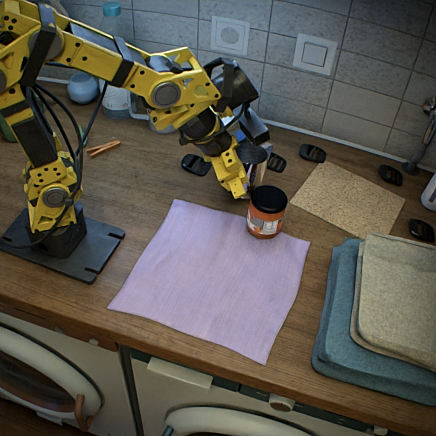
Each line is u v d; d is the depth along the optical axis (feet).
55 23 1.724
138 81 2.041
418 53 2.649
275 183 3.187
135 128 3.496
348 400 2.378
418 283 2.327
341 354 2.294
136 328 2.598
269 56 3.090
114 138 3.434
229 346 2.539
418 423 2.304
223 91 2.182
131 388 3.851
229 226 2.967
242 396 3.048
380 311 2.246
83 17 3.278
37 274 2.786
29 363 3.520
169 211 3.030
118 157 3.319
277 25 2.873
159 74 2.037
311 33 2.833
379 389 2.356
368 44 2.741
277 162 3.270
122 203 3.080
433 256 2.430
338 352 2.298
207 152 2.605
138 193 3.127
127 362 3.487
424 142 2.967
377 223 3.003
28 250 2.837
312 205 3.073
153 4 3.030
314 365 2.445
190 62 2.206
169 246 2.887
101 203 3.081
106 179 3.200
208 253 2.861
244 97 2.272
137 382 3.473
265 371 2.467
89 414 4.075
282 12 2.782
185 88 2.118
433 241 2.936
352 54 2.846
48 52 1.771
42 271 2.797
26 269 2.805
